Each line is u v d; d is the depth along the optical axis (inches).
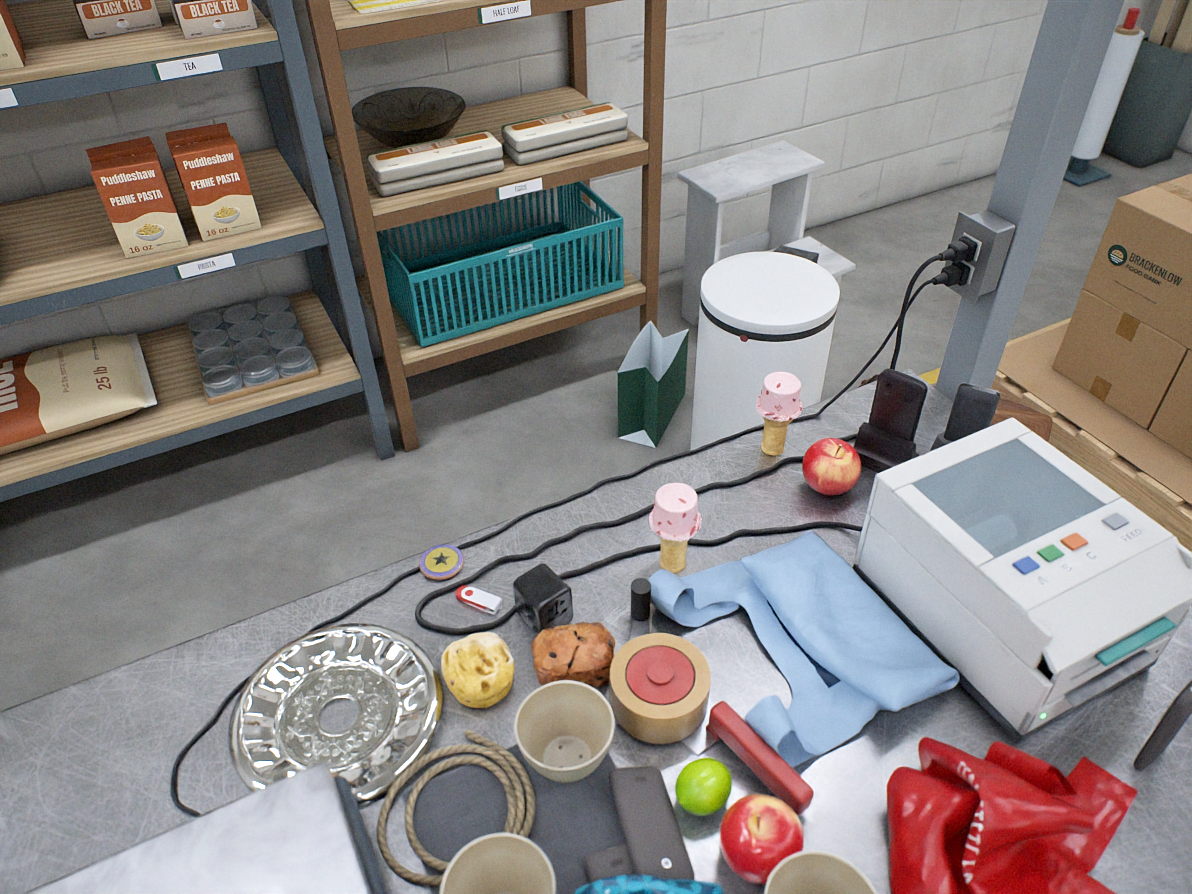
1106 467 91.05
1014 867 33.88
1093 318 93.83
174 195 84.08
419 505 93.64
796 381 49.02
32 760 38.56
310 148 75.59
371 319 109.18
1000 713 38.45
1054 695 36.29
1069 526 38.15
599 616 43.54
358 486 95.89
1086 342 95.48
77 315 93.05
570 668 39.45
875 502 41.40
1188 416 88.01
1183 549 37.37
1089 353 95.58
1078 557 36.89
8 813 36.85
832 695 39.99
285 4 68.50
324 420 104.04
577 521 48.20
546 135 86.54
